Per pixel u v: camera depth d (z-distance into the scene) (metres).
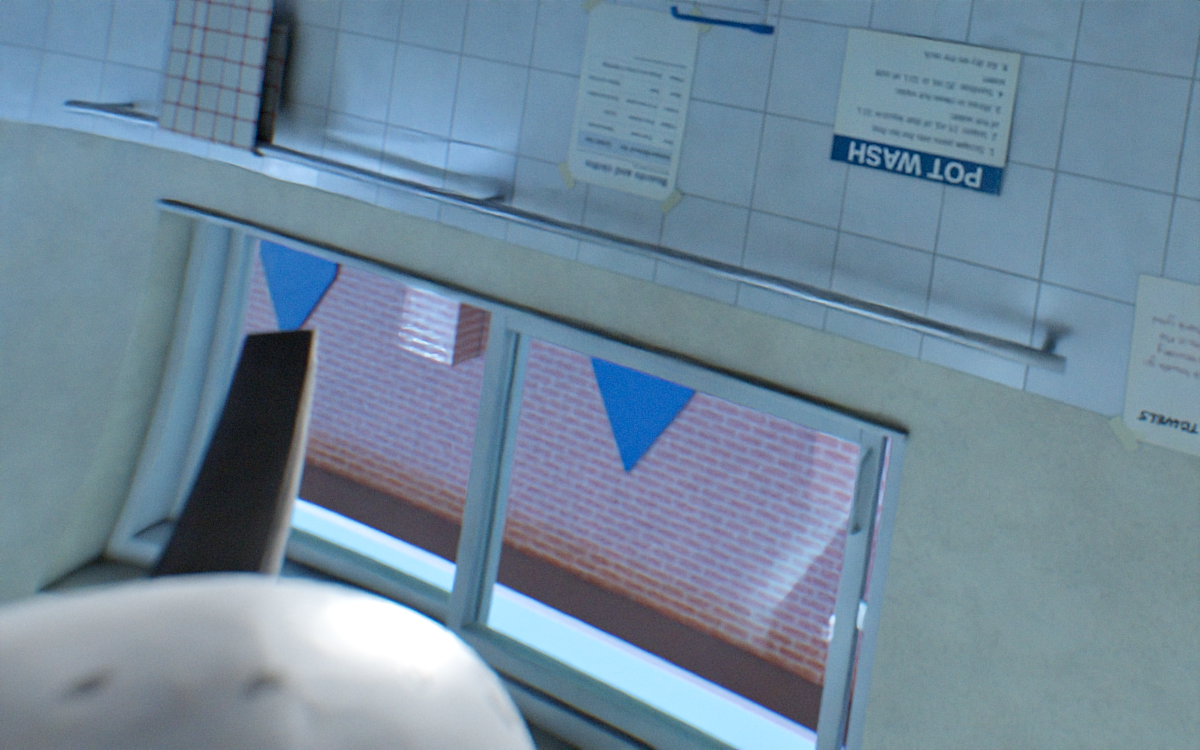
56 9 1.872
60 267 1.846
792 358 1.285
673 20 1.367
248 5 1.582
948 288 1.204
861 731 1.301
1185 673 1.092
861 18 1.257
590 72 1.419
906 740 1.214
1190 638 1.090
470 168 1.503
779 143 1.300
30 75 1.889
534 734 1.489
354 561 1.721
